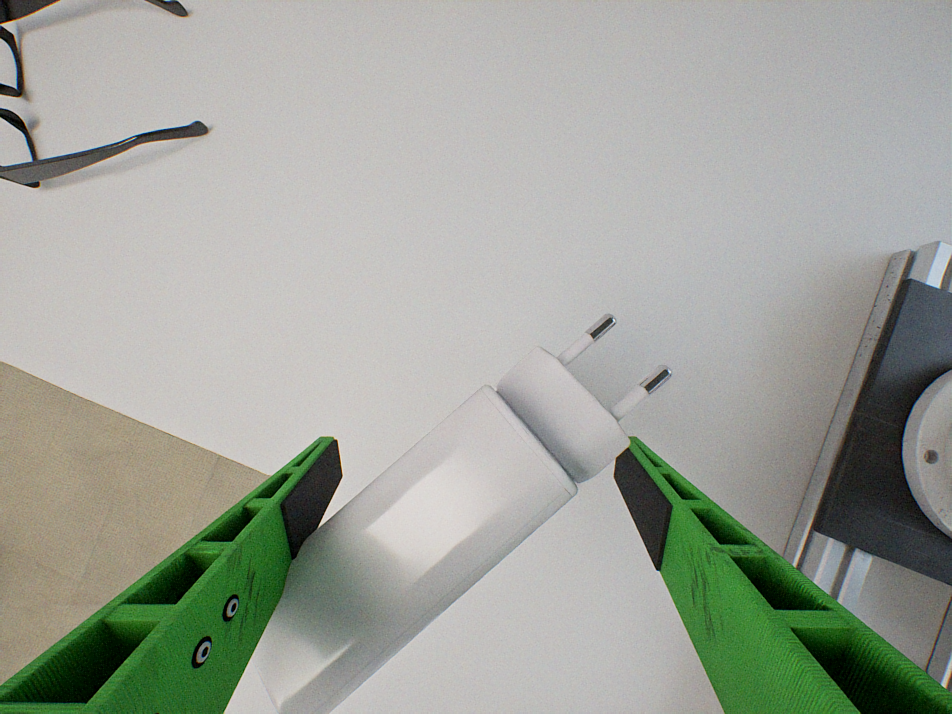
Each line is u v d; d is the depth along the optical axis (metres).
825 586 0.246
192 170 0.302
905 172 0.285
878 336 0.269
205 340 0.296
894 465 0.242
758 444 0.280
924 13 0.290
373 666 0.072
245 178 0.300
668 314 0.286
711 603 0.060
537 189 0.293
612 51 0.296
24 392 0.297
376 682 0.281
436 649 0.281
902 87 0.288
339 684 0.071
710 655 0.061
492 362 0.289
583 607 0.279
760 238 0.287
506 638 0.280
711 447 0.281
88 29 0.310
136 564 0.289
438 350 0.290
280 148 0.301
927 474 0.232
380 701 0.280
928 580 0.273
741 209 0.288
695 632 0.065
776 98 0.291
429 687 0.280
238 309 0.296
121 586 0.288
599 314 0.288
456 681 0.280
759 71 0.292
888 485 0.242
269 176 0.300
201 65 0.305
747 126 0.290
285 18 0.305
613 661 0.277
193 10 0.308
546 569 0.281
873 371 0.247
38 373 0.299
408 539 0.074
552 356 0.093
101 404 0.296
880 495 0.241
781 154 0.289
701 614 0.063
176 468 0.291
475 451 0.075
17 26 0.311
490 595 0.281
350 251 0.295
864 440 0.243
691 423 0.282
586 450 0.086
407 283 0.293
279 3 0.306
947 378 0.237
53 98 0.308
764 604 0.051
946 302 0.245
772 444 0.280
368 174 0.298
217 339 0.296
